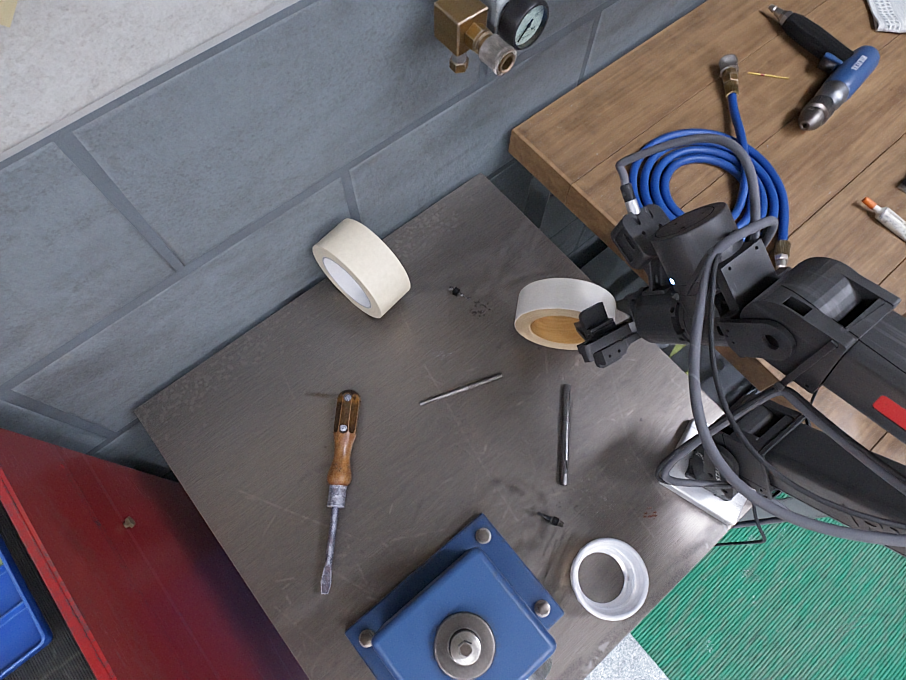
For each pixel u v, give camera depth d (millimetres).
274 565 608
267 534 619
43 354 518
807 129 750
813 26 803
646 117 774
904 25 832
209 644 576
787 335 378
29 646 428
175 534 697
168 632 519
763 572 1407
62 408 596
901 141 770
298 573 606
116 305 535
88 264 476
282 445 654
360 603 596
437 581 490
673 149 756
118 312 546
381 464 649
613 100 784
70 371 561
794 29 814
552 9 640
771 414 524
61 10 325
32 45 328
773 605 1380
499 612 479
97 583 471
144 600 521
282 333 704
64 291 481
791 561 1418
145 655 461
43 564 433
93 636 418
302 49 458
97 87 372
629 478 649
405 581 594
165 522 695
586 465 653
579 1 663
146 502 685
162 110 416
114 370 606
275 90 471
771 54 822
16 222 405
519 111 764
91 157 408
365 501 634
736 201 718
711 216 422
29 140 369
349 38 481
